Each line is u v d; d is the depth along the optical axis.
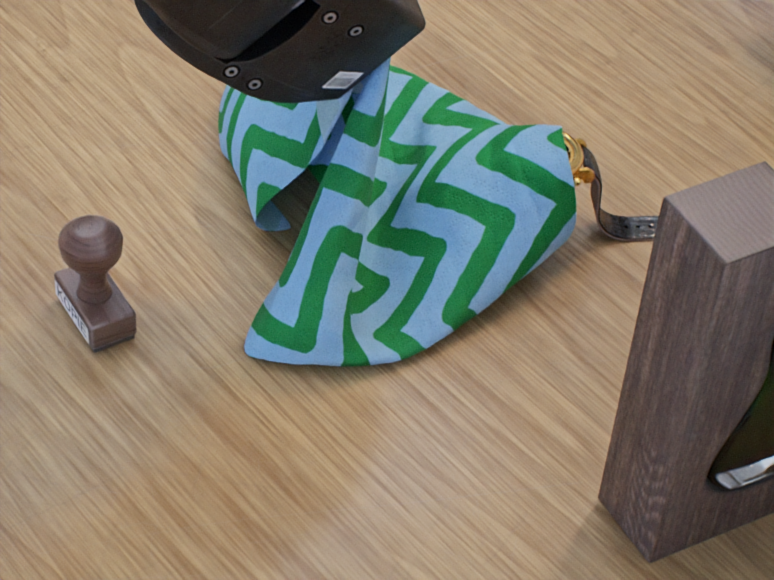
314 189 1.116
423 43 1.198
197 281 1.070
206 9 0.903
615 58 1.186
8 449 0.995
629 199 1.107
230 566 0.947
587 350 1.034
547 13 1.215
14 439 1.000
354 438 0.997
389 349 1.024
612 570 0.942
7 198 1.114
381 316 1.044
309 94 0.977
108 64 1.189
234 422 1.005
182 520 0.965
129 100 1.167
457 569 0.944
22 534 0.961
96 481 0.981
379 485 0.978
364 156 0.998
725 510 0.940
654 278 0.852
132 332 1.038
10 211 1.107
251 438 0.998
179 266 1.078
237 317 1.052
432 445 0.994
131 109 1.162
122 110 1.161
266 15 0.915
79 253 1.000
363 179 1.000
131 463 0.989
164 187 1.118
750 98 1.161
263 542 0.956
